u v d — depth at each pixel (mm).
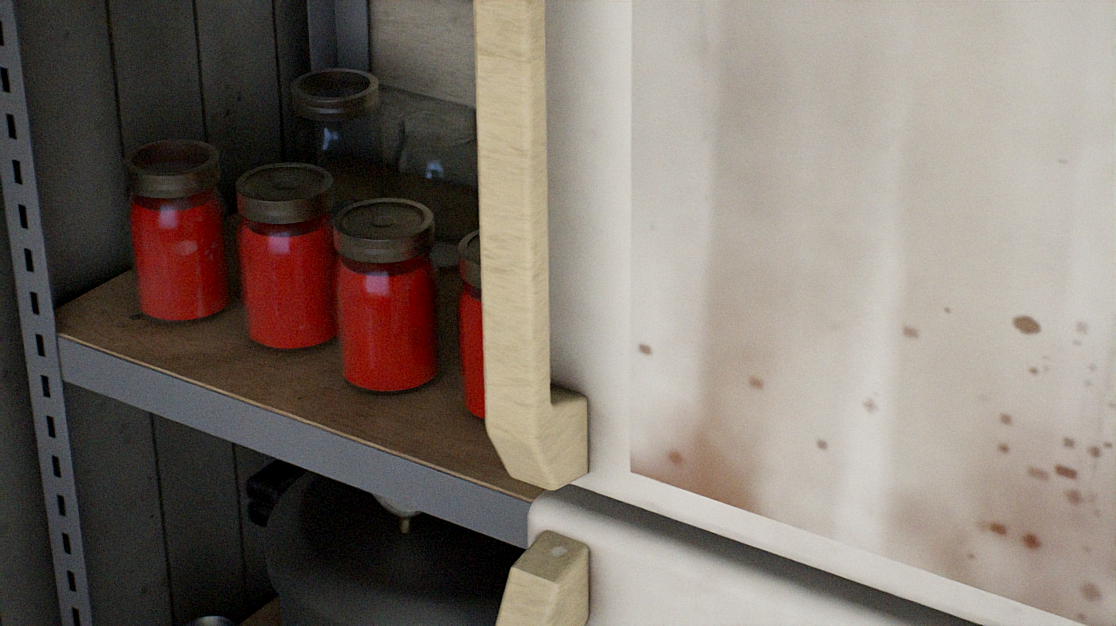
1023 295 923
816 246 972
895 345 969
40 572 1922
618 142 1010
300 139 2074
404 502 1627
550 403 1051
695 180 994
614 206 1026
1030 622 987
